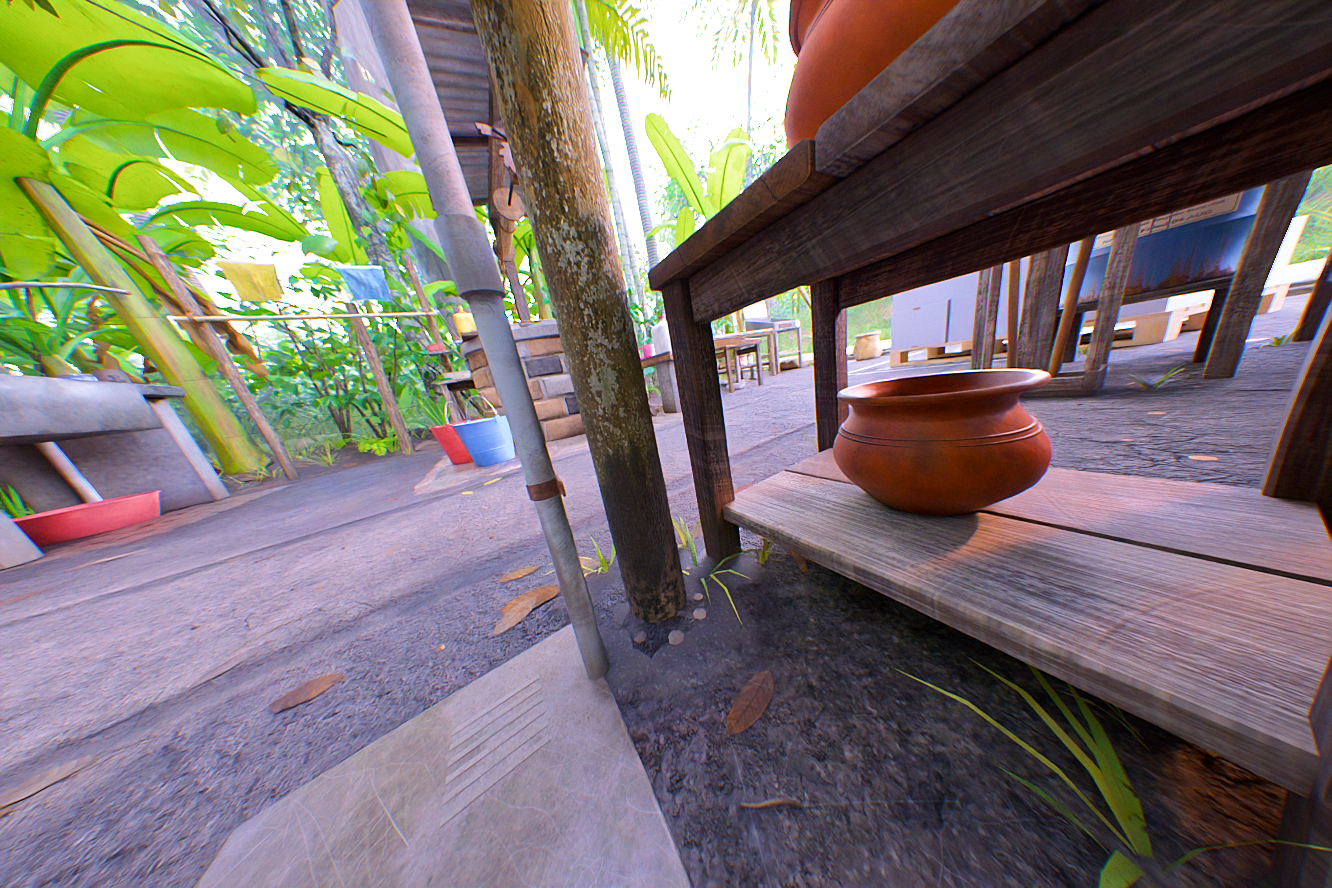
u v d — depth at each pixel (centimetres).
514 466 145.1
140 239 207.0
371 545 81.7
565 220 26.6
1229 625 19.4
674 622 37.0
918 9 17.8
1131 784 18.9
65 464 188.1
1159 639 19.0
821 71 20.8
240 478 272.1
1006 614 21.6
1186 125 12.9
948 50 14.6
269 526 121.1
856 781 22.1
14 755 40.8
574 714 29.1
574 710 29.5
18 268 245.6
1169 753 21.8
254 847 25.5
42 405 150.5
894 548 29.5
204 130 310.8
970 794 20.9
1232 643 18.5
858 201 20.4
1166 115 12.4
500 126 178.4
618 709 28.9
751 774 23.2
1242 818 19.4
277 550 92.2
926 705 25.6
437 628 45.1
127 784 33.5
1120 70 12.9
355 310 259.8
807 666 29.9
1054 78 14.0
